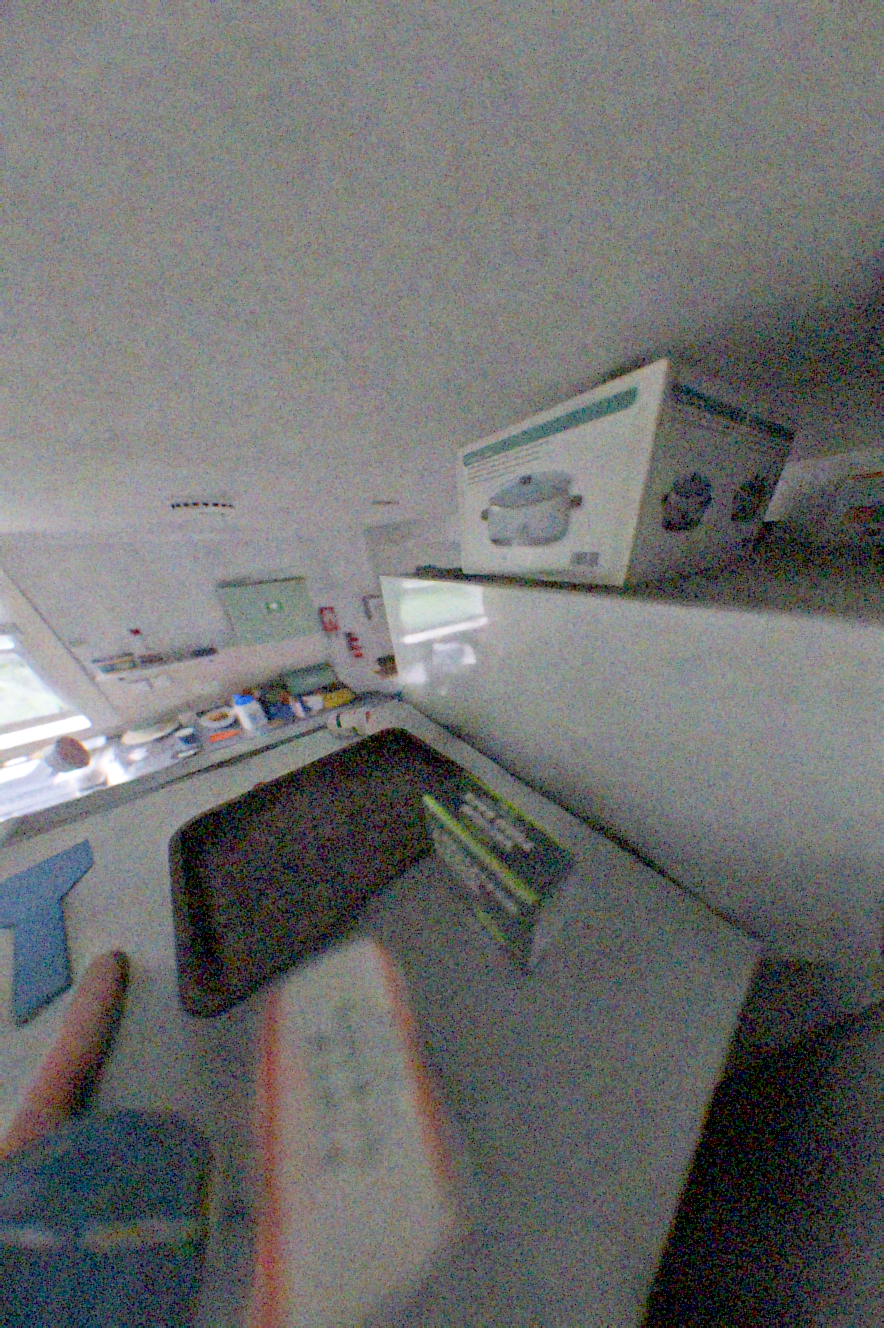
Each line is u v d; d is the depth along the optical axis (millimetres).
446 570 546
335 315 205
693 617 202
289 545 2109
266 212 140
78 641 1665
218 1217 154
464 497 415
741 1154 258
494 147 122
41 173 122
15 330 203
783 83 108
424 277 179
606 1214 150
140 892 305
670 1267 262
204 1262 144
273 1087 91
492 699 410
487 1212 151
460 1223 76
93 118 107
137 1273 113
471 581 385
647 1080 185
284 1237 71
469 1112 178
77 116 107
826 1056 230
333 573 2348
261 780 445
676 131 120
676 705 232
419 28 92
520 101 109
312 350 240
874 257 183
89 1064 195
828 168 135
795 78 107
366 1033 100
